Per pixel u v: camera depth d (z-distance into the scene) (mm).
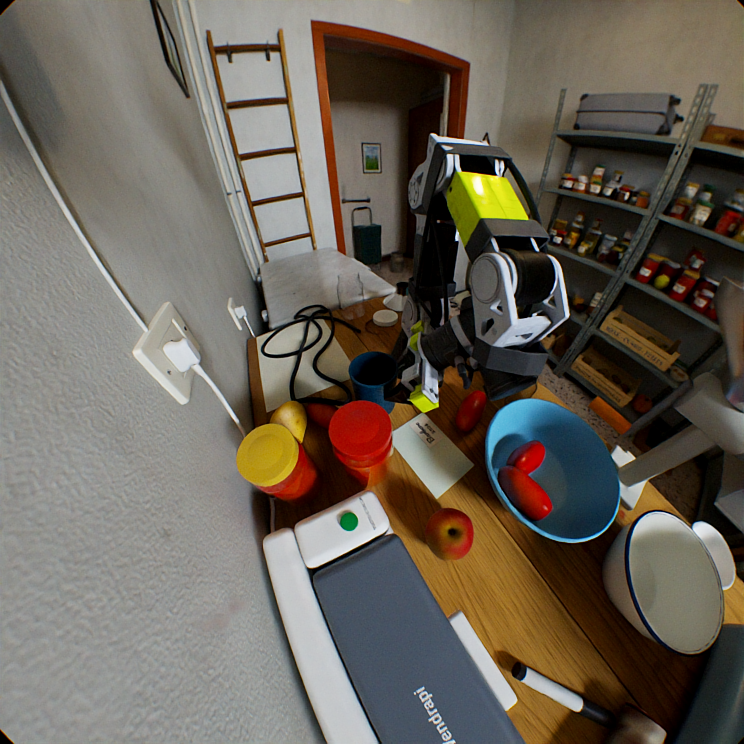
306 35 585
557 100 875
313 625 138
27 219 53
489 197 169
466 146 171
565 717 85
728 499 98
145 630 57
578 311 1306
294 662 136
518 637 154
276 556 180
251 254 1276
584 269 1331
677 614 102
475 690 95
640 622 101
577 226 1170
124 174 148
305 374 473
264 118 806
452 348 249
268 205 1133
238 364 457
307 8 490
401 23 649
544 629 153
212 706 55
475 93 1071
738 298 81
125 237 150
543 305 188
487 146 174
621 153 766
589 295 1371
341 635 133
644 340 919
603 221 1064
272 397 430
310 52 652
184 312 261
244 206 1043
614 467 217
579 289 1428
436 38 747
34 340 59
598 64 564
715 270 597
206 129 716
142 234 181
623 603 124
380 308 663
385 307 663
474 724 77
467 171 175
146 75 178
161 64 236
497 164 177
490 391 223
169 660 57
